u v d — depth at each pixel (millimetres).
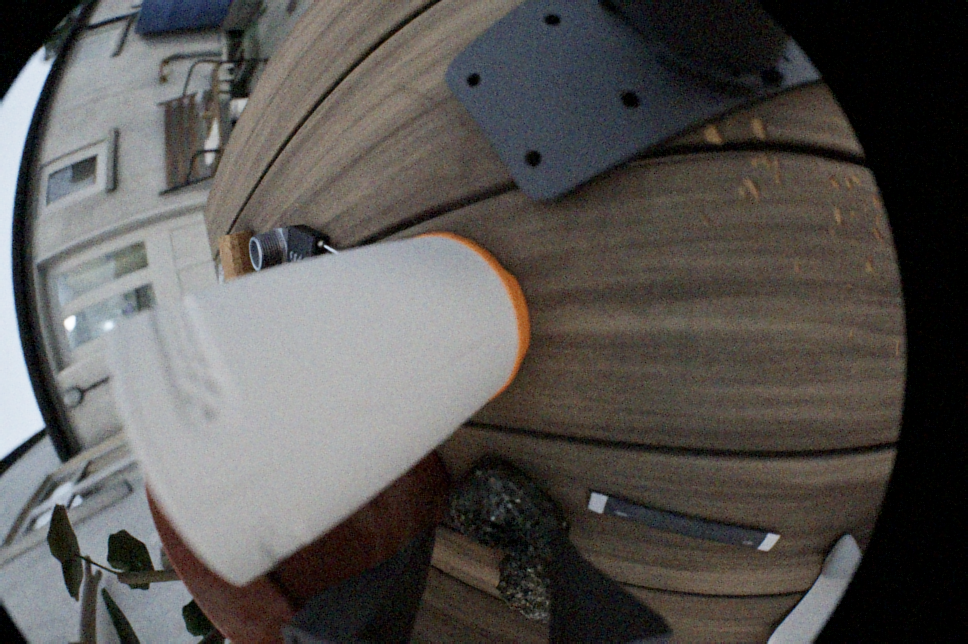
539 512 129
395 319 77
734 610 62
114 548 118
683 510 91
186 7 751
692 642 83
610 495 119
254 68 1587
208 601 73
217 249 426
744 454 69
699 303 72
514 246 113
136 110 1129
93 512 455
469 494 147
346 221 177
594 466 121
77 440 1090
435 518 186
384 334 73
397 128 126
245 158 251
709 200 57
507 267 119
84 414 1160
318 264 81
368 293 76
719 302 66
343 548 127
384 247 100
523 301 116
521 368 132
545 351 121
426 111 112
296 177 198
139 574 109
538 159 92
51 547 52
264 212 254
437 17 82
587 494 128
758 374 59
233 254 278
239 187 283
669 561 99
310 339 62
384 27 99
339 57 125
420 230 142
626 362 98
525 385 133
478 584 237
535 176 86
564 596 82
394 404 72
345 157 156
